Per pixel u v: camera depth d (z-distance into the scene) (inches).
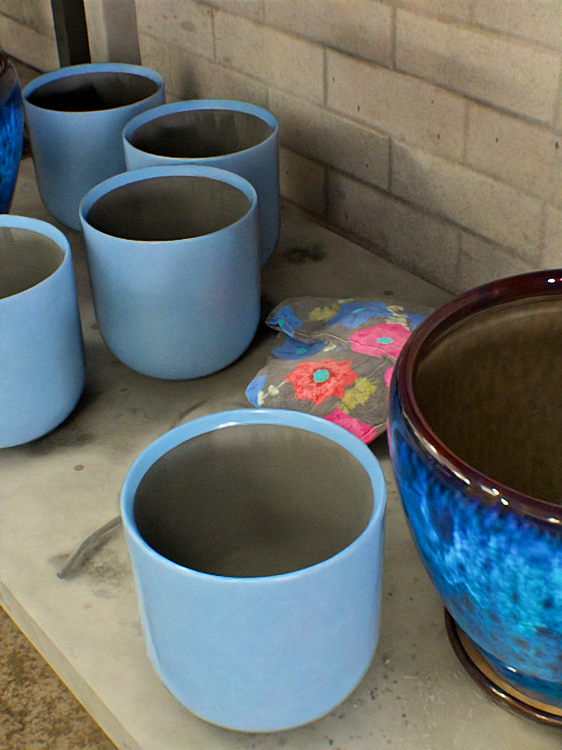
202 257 37.15
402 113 48.24
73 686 30.95
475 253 47.99
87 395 40.56
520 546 22.28
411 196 49.88
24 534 34.54
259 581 23.72
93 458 37.54
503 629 24.65
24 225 38.33
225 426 28.73
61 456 37.68
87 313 45.29
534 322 29.86
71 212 49.10
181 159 42.03
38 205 53.71
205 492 29.60
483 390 30.26
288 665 25.39
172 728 28.36
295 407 37.98
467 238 48.03
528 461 31.41
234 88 57.62
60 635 31.07
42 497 35.96
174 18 59.55
